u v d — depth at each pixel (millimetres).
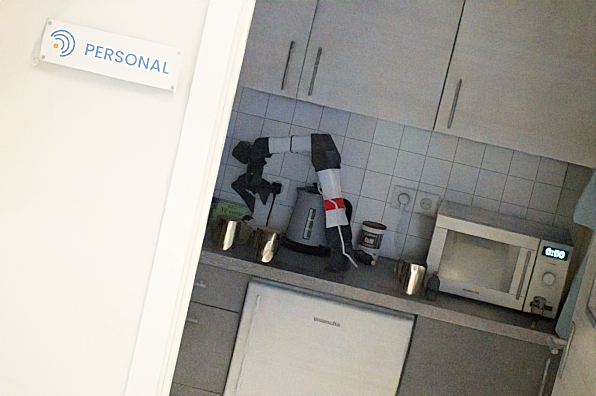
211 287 4458
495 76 4536
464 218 4523
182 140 2694
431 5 4523
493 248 4492
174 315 2760
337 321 4391
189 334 4488
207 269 4450
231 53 2671
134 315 2769
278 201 4978
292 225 4730
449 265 4519
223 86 2679
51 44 2689
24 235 2768
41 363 2804
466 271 4517
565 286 4927
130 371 2774
